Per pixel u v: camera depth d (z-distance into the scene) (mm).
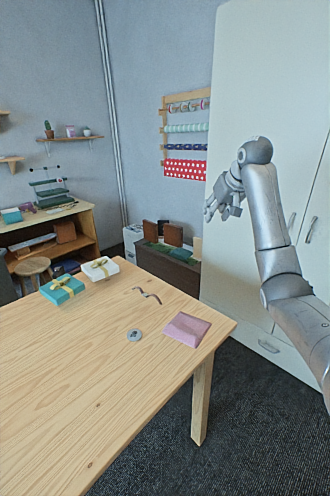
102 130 2797
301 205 1118
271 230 465
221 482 1127
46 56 2211
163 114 2164
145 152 2589
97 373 714
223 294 1709
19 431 590
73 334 858
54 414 618
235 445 1244
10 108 2142
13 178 2323
